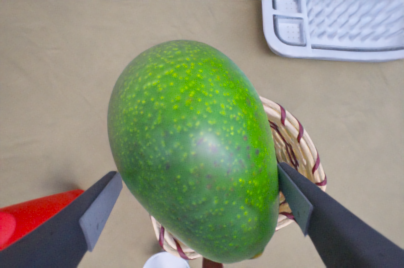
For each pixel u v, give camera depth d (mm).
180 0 514
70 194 402
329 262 58
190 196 65
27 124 466
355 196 474
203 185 64
